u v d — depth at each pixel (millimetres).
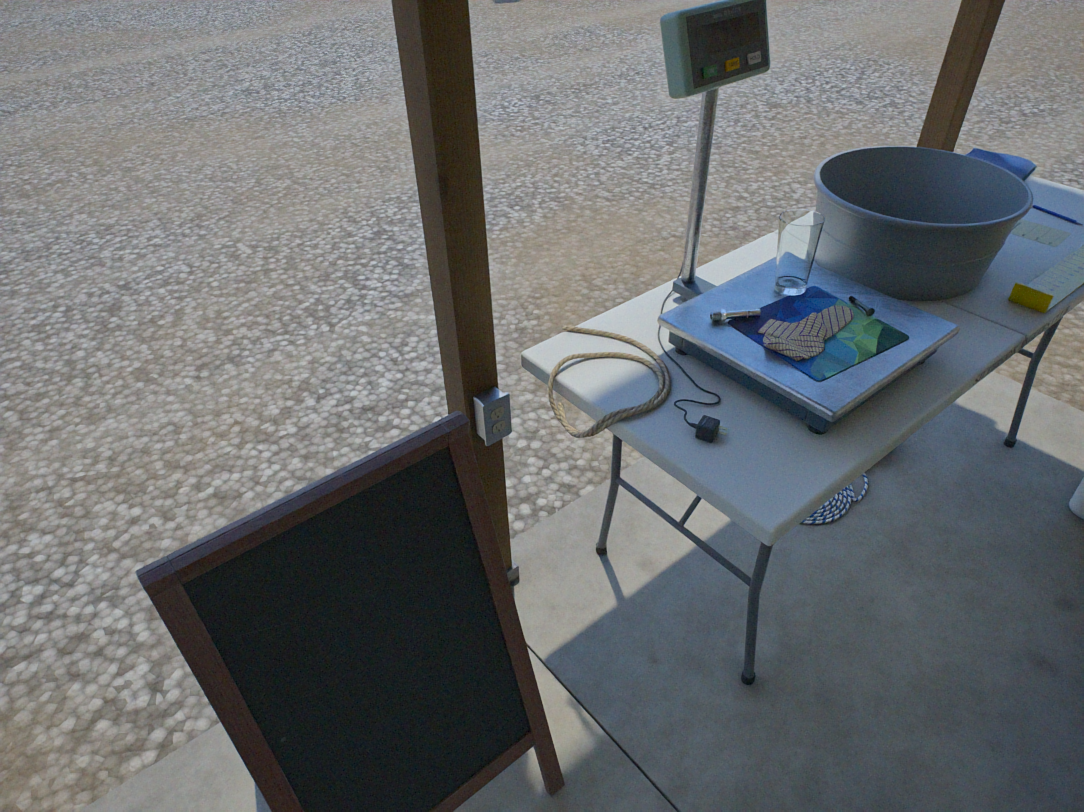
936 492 2242
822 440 1334
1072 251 1843
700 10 1298
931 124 2403
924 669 1796
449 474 1201
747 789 1590
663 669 1810
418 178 1311
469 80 1197
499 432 1609
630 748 1663
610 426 1414
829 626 1893
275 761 1141
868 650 1838
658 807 1566
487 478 1742
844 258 1708
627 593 1984
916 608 1929
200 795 1608
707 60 1333
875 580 1999
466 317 1446
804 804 1565
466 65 1180
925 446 2398
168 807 1591
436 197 1289
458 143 1241
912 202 1922
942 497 2226
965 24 2213
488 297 1457
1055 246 1864
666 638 1876
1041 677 1775
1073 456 2348
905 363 1366
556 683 1788
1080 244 1869
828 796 1576
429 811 1377
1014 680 1771
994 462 2335
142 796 1610
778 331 1434
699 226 1597
